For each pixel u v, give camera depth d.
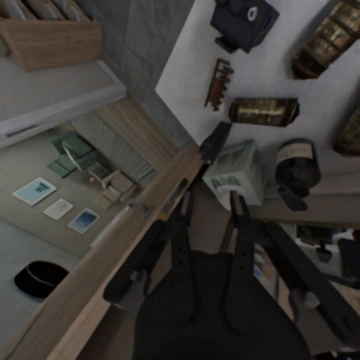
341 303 0.056
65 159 3.324
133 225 0.399
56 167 3.220
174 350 0.053
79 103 1.028
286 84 0.210
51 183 3.456
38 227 3.161
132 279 0.077
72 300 0.295
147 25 0.848
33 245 2.725
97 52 1.129
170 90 0.318
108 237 0.652
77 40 0.945
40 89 0.908
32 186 3.226
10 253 2.127
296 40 0.174
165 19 0.781
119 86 1.270
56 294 0.559
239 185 0.270
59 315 0.286
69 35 0.887
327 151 0.249
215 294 0.066
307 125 0.235
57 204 3.437
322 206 0.260
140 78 1.163
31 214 3.134
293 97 0.217
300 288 0.067
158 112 1.352
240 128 0.301
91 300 0.216
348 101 0.190
